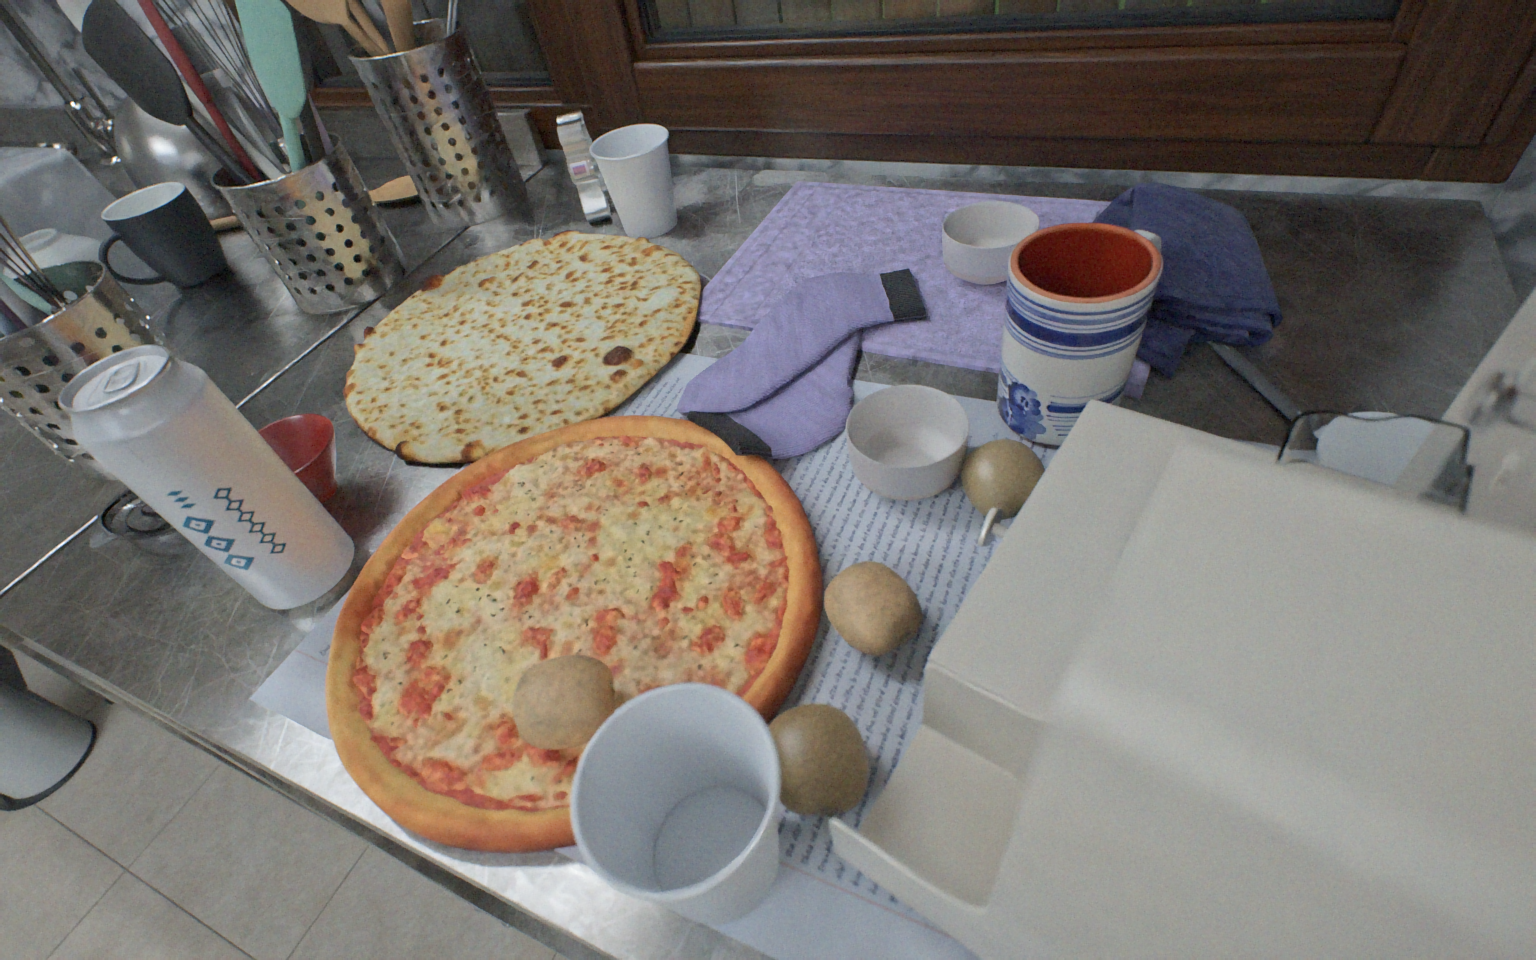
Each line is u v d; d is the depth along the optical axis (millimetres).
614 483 497
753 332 590
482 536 481
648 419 523
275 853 1299
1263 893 126
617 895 328
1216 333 501
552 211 836
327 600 477
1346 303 525
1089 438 387
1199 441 159
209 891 1270
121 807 1409
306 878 1260
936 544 433
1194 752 117
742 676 382
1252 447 367
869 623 365
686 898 242
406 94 737
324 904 1226
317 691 428
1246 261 515
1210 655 125
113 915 1267
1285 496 145
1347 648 123
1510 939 98
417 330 683
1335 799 108
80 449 578
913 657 386
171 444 374
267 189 652
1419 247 556
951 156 738
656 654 399
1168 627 130
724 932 311
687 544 447
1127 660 127
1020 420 469
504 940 1147
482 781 365
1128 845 145
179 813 1381
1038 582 332
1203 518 145
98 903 1286
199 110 689
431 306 711
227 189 653
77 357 540
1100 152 680
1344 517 140
